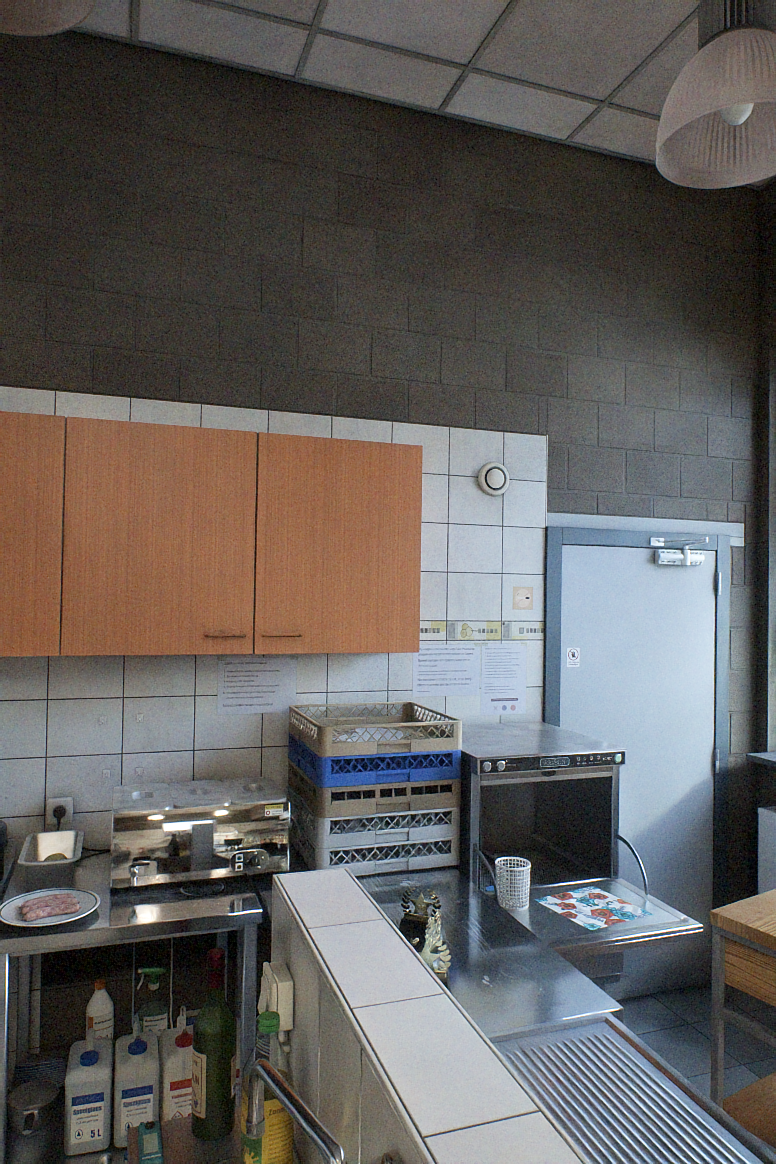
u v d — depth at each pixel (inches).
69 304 109.35
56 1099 91.70
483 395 130.21
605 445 137.89
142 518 99.42
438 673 126.39
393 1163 30.95
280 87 119.71
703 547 143.46
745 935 76.16
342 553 108.00
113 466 98.37
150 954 111.28
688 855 141.72
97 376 110.42
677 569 141.86
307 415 119.98
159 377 113.20
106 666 109.94
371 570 109.34
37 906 85.84
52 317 108.61
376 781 101.02
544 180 134.74
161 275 113.51
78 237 109.85
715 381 146.06
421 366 126.65
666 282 142.93
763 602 146.99
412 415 126.05
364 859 104.78
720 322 146.67
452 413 128.35
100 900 90.90
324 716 120.13
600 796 112.69
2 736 105.44
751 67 74.56
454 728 104.48
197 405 114.60
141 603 99.22
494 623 129.88
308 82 120.25
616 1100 55.63
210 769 114.40
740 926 76.63
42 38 108.69
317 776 98.98
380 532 109.86
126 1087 87.27
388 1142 32.72
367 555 109.19
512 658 130.81
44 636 95.44
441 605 126.79
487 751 105.58
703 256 145.70
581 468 136.24
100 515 97.77
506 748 107.86
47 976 106.83
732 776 145.99
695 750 142.57
